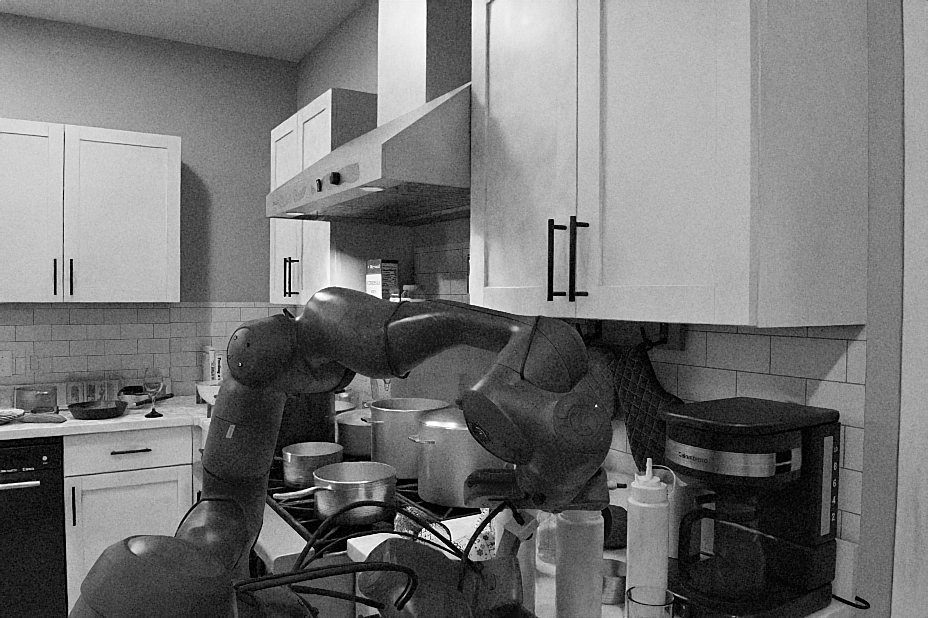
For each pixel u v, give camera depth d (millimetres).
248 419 1050
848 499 1165
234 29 3263
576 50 1280
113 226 2990
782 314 1007
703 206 1044
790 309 1018
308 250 2609
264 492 1129
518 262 1455
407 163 1519
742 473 1019
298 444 1951
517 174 1457
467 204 2033
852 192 1107
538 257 1396
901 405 1077
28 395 2906
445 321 918
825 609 1118
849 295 1108
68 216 2886
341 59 3184
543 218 1382
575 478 761
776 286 997
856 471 1154
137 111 3320
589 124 1251
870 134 1131
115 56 3258
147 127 3346
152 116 3357
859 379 1151
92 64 3205
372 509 1553
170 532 2872
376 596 778
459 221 2279
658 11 1116
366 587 788
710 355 1419
